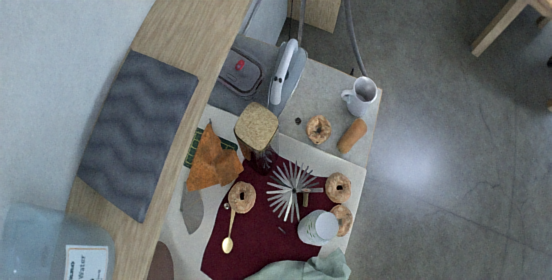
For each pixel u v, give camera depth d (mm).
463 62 2119
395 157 1905
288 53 925
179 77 505
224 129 990
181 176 949
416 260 1733
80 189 474
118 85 500
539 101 2065
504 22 1659
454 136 1950
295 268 858
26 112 320
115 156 466
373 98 925
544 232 1748
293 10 2071
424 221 1797
